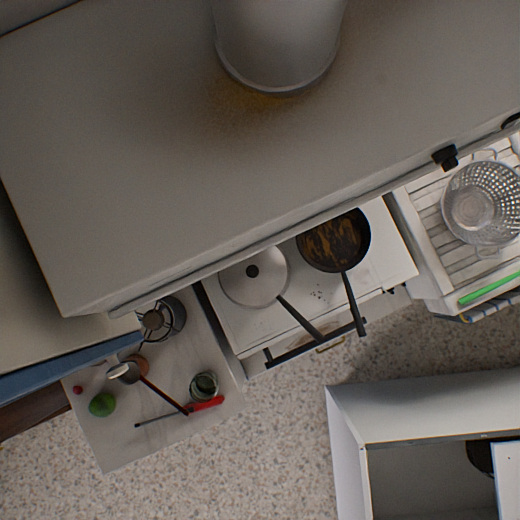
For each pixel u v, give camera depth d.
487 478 2.085
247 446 2.191
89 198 0.462
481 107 0.466
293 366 2.210
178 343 1.343
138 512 2.177
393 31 0.470
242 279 1.215
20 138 0.465
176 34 0.470
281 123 0.465
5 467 2.188
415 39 0.470
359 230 1.328
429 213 1.378
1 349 0.377
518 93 0.467
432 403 1.685
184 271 0.534
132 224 0.461
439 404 1.664
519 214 1.302
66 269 0.458
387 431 1.431
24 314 0.435
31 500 2.180
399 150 0.464
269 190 0.462
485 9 0.471
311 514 2.175
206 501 2.179
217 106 0.465
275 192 0.462
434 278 1.354
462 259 1.365
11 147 0.465
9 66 0.469
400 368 2.209
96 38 0.470
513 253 1.369
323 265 1.323
